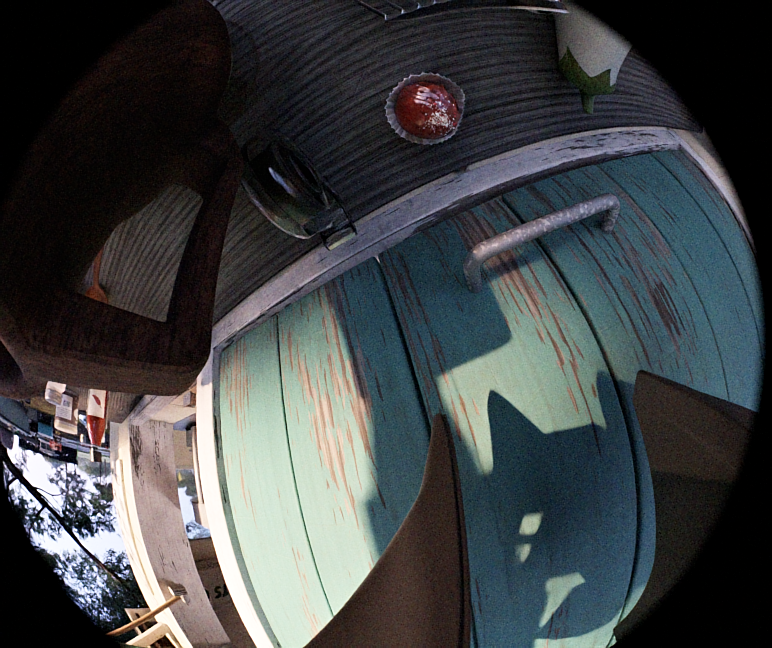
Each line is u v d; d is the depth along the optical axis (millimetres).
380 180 173
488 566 93
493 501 109
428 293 168
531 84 86
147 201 64
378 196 188
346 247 209
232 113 93
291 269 241
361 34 62
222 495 208
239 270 223
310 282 223
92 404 255
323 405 182
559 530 82
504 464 113
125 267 158
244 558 176
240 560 176
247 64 65
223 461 232
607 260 107
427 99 89
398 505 133
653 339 80
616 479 74
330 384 185
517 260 142
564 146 129
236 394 243
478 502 113
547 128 123
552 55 51
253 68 69
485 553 98
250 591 155
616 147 97
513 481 107
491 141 144
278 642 118
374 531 133
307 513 160
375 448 153
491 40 58
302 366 204
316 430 179
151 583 332
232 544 181
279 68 75
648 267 87
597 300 108
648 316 85
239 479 208
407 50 75
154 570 329
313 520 156
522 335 129
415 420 146
